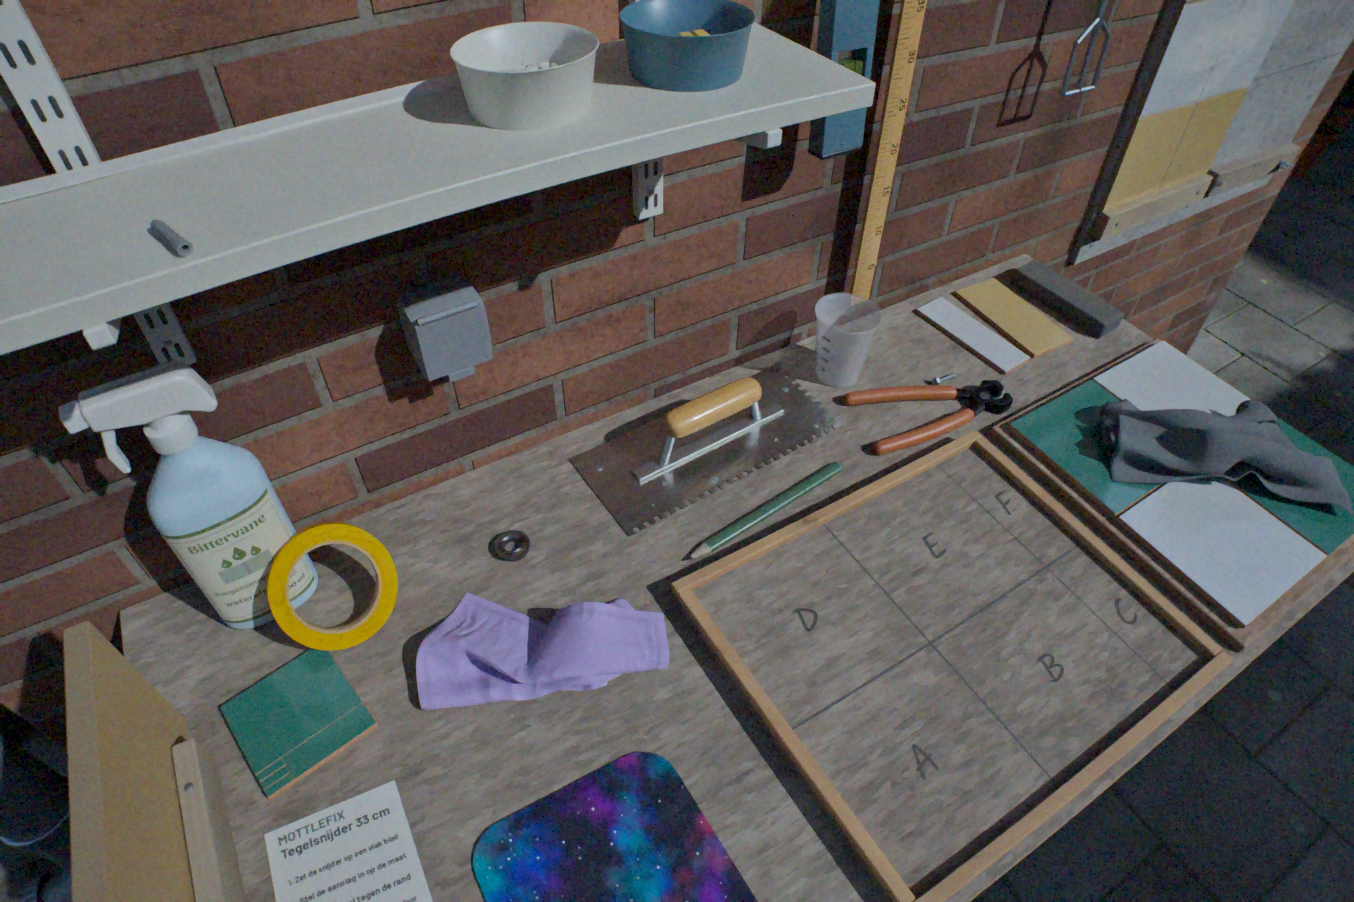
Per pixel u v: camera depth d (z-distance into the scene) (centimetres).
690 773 60.7
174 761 55.9
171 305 56.5
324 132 48.9
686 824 57.6
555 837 56.8
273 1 47.8
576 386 84.2
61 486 60.3
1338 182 316.8
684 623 70.4
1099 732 61.0
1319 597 71.0
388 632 69.4
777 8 67.3
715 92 52.6
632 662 65.4
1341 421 210.8
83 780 43.8
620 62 56.7
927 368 94.9
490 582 73.4
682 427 79.5
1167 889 127.5
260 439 67.9
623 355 84.9
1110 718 61.8
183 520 58.1
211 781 57.0
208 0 45.9
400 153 46.4
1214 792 139.0
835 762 60.0
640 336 84.5
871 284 99.6
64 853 91.4
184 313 57.4
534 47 52.4
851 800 57.8
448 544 76.5
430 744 62.1
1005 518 77.0
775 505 79.0
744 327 92.2
